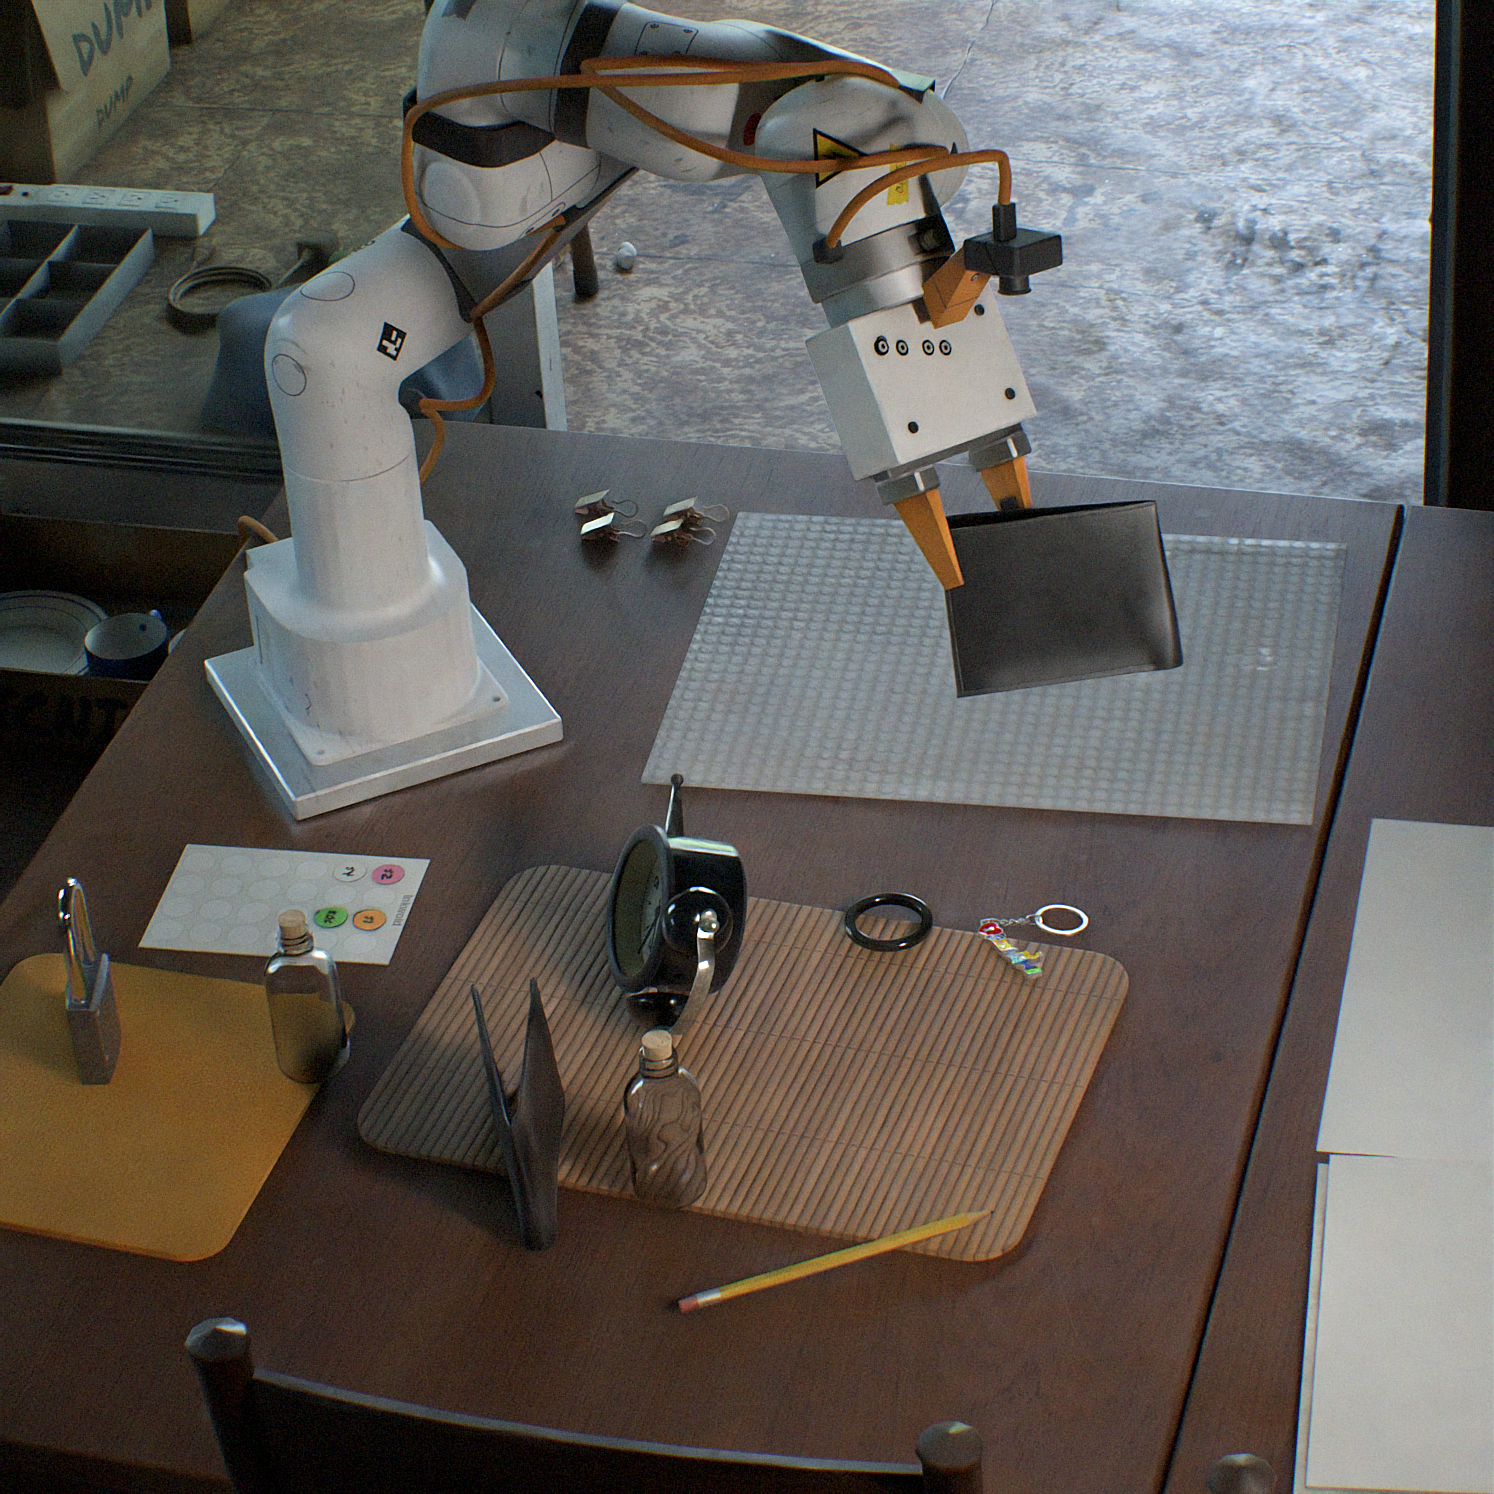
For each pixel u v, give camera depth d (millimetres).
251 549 2461
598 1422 1926
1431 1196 2016
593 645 2513
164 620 3980
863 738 2403
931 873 2290
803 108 1989
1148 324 4377
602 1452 1672
